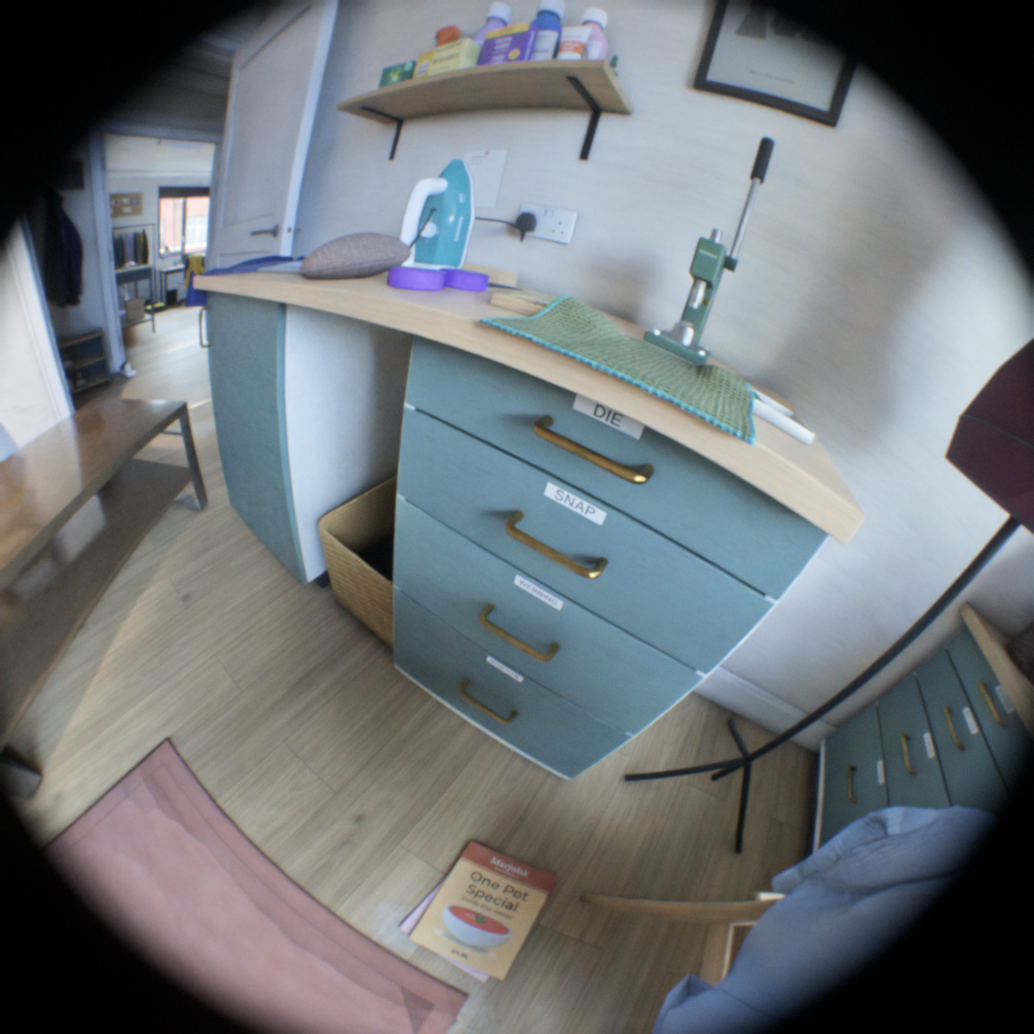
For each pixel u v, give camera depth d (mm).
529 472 425
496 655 616
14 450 728
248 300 577
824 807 625
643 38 335
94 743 439
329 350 697
